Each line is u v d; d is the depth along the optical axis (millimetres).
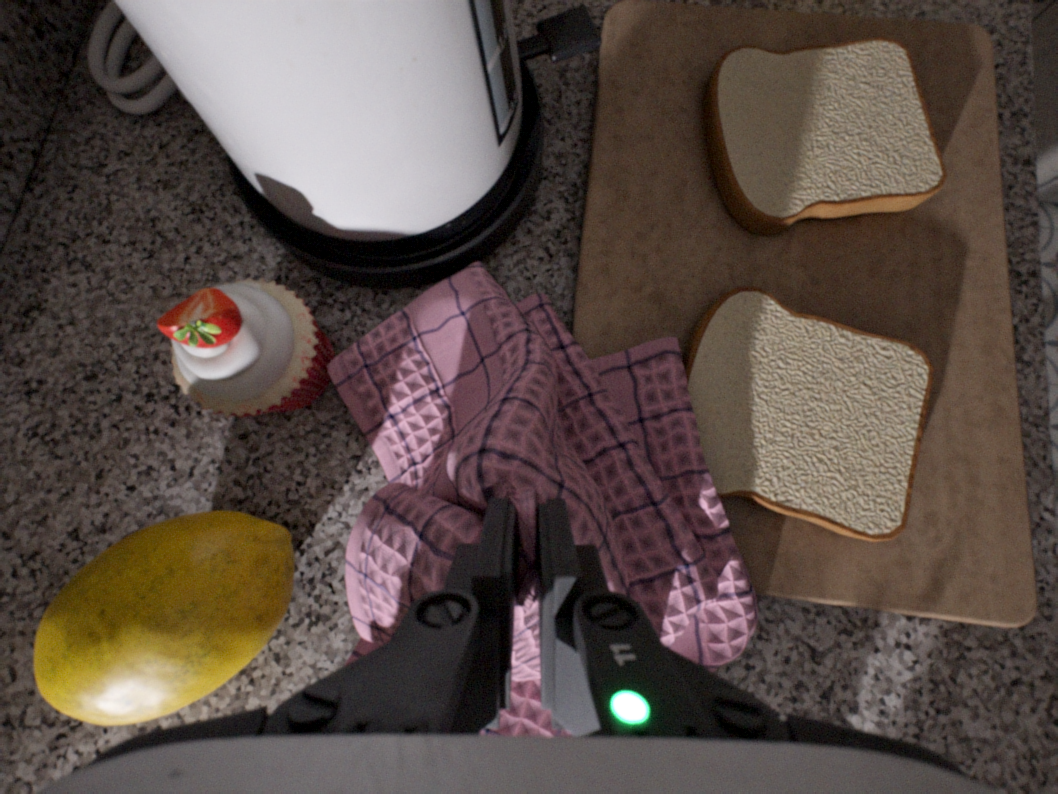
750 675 217
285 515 233
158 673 161
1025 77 276
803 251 240
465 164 202
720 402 212
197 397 205
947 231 241
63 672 156
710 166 250
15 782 212
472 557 101
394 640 67
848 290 236
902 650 219
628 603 77
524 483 126
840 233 242
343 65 143
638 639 68
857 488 204
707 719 60
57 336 252
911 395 212
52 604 167
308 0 125
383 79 152
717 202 246
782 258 239
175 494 236
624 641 67
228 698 218
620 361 223
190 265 259
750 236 242
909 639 219
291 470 237
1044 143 980
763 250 240
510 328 208
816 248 240
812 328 218
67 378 248
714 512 195
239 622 174
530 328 207
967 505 215
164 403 245
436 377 223
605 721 56
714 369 215
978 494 216
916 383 213
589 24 238
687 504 200
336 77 146
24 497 236
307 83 145
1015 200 261
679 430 201
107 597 161
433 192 204
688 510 201
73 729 216
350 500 234
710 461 207
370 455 238
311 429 241
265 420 242
